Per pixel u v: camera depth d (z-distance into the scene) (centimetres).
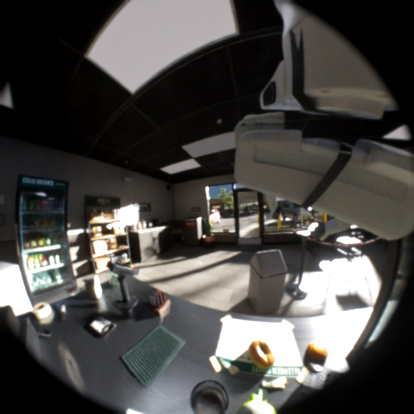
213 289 152.5
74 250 144.0
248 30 27.6
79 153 155.4
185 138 178.9
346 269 95.7
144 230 276.8
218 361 16.3
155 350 19.5
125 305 37.9
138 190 319.8
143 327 28.3
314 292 89.6
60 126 81.4
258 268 101.8
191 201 459.7
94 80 51.6
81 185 169.3
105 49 30.6
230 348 20.1
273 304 87.7
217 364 15.3
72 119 81.6
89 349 13.0
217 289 151.5
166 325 30.7
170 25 26.4
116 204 245.5
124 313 33.4
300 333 17.5
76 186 159.6
